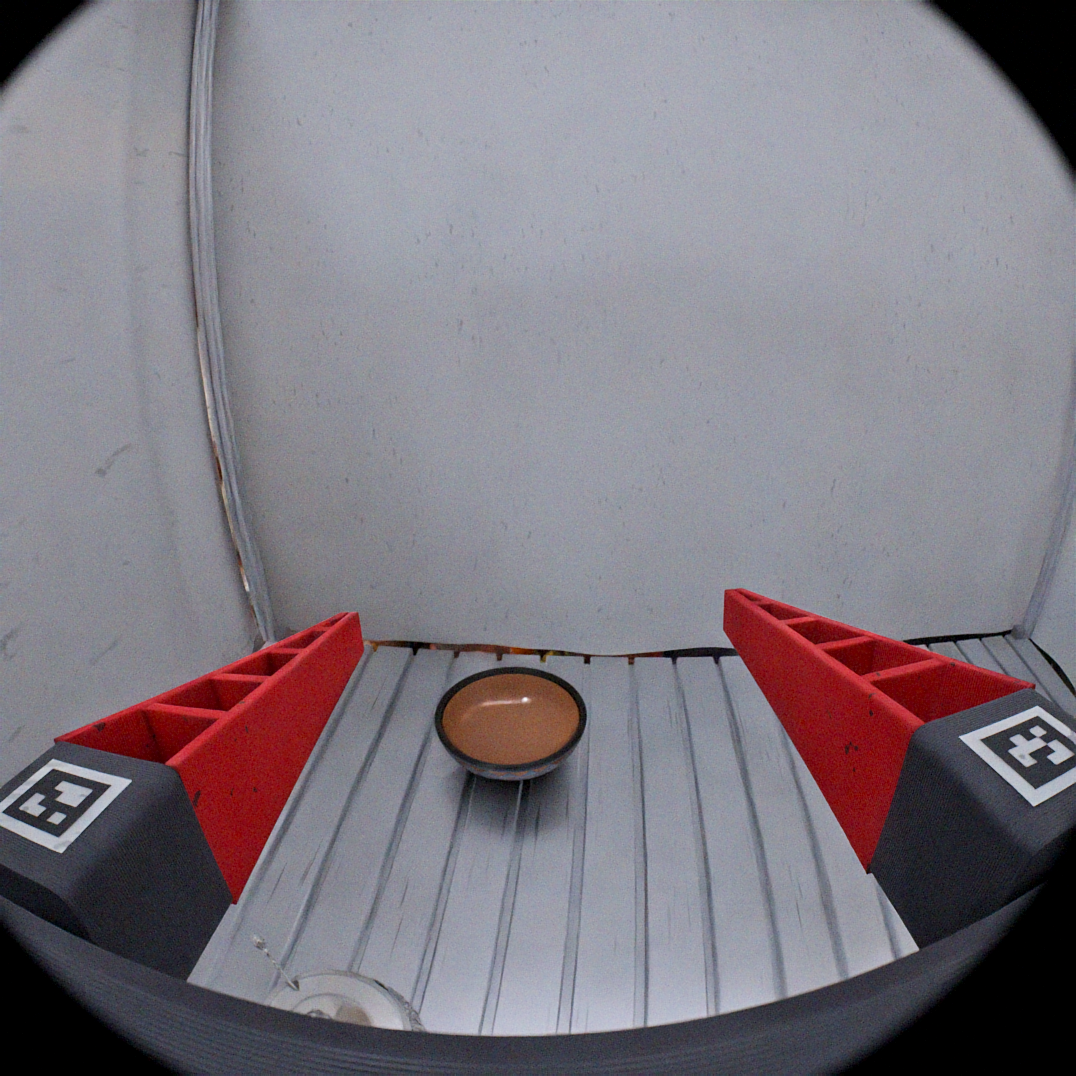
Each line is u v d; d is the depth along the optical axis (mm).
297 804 510
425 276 573
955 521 593
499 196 534
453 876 427
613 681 667
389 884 417
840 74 415
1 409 324
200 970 306
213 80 495
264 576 731
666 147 486
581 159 506
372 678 687
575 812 491
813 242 501
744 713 593
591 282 554
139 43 372
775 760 520
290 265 582
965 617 643
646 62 450
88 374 432
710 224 514
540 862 440
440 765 554
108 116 372
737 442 607
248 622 740
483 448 645
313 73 486
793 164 474
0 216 282
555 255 552
